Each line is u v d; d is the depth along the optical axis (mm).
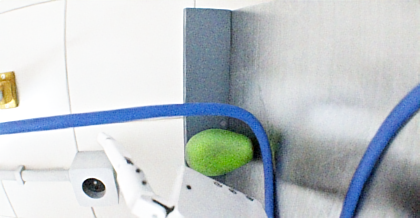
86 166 309
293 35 205
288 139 228
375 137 115
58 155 343
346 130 152
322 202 176
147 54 344
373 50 121
